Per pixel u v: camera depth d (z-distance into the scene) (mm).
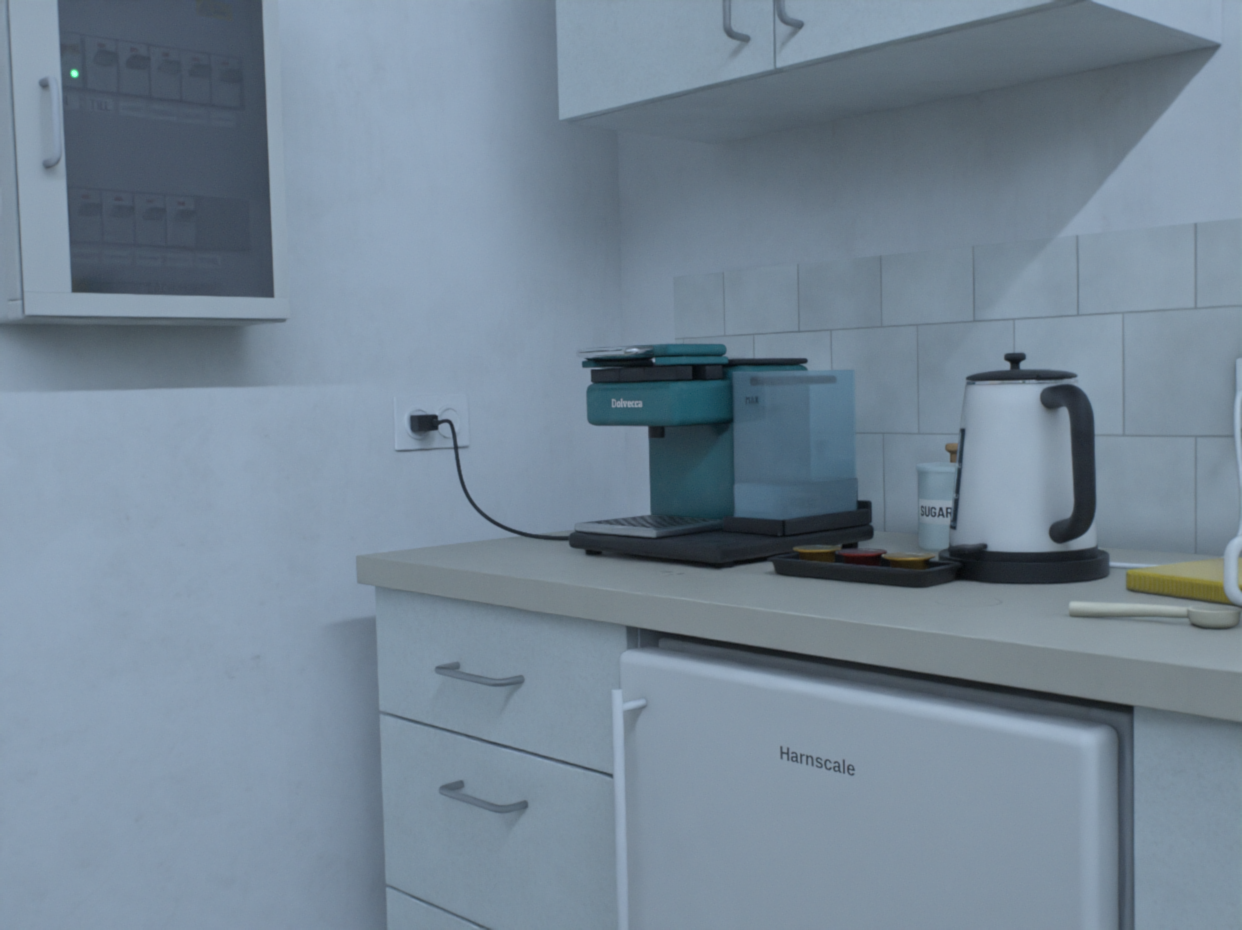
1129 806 1147
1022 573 1460
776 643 1341
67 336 1738
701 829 1419
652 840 1473
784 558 1594
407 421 2072
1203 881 1073
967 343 1877
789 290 2096
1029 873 1145
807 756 1310
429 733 1823
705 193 2217
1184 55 1646
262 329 1919
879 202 1975
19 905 1717
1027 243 1803
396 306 2066
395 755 1885
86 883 1773
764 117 1986
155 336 1816
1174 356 1671
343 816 2028
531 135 2230
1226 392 1628
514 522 2228
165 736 1840
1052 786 1125
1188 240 1650
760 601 1395
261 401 1921
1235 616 1174
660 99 1850
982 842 1176
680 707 1430
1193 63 1639
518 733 1686
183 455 1846
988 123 1841
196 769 1871
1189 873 1081
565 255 2286
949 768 1196
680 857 1443
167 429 1830
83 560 1760
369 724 2054
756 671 1369
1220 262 1624
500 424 2204
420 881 1859
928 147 1911
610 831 1574
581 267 2310
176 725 1850
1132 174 1701
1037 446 1471
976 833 1180
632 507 2384
